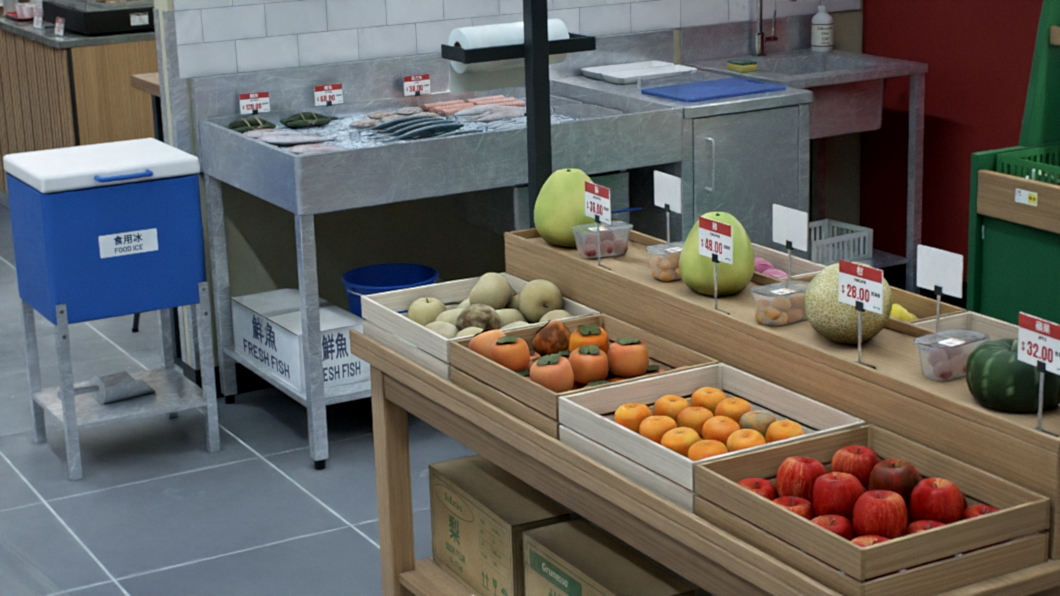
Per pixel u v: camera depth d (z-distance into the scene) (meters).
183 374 5.811
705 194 5.541
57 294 4.944
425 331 3.523
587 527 3.529
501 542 3.605
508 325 3.590
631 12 6.201
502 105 5.709
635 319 3.504
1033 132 5.299
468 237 6.081
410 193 5.038
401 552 3.882
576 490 3.128
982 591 2.525
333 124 5.576
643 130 5.370
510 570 3.586
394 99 5.778
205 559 4.514
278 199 5.006
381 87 5.767
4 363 6.191
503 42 3.953
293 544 4.585
